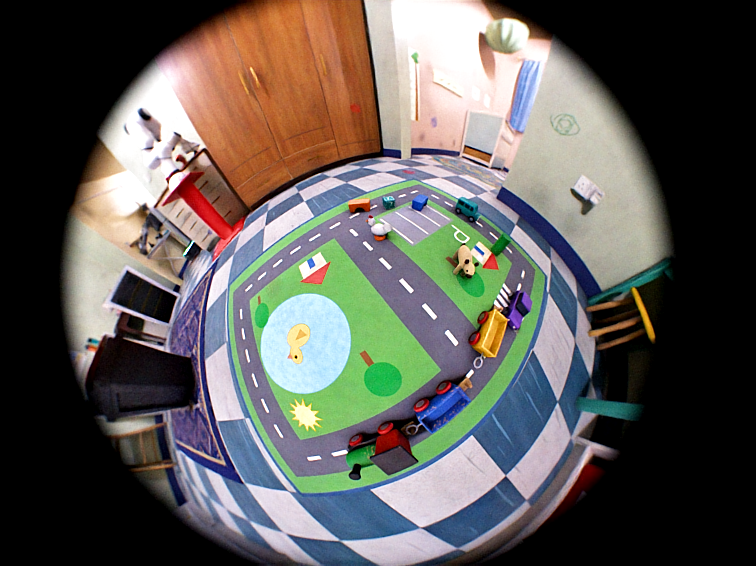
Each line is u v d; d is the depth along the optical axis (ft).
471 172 2.555
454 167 2.710
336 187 2.182
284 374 0.729
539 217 0.934
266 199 2.899
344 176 2.542
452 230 1.220
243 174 1.763
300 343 0.856
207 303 1.269
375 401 0.608
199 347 0.823
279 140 1.669
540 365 0.355
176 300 1.575
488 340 0.610
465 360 0.640
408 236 1.231
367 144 2.995
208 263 2.089
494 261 0.964
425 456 0.293
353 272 1.104
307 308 0.995
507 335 0.622
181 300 1.716
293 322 0.947
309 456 0.328
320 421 0.532
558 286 0.589
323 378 0.715
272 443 0.345
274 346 0.851
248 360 0.779
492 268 0.933
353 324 0.895
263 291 1.148
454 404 0.455
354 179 2.305
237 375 0.685
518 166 0.790
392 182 2.004
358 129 2.396
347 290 1.031
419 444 0.369
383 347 0.793
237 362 0.760
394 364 0.726
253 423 0.428
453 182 1.979
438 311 0.853
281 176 2.569
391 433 0.391
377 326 0.869
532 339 0.506
